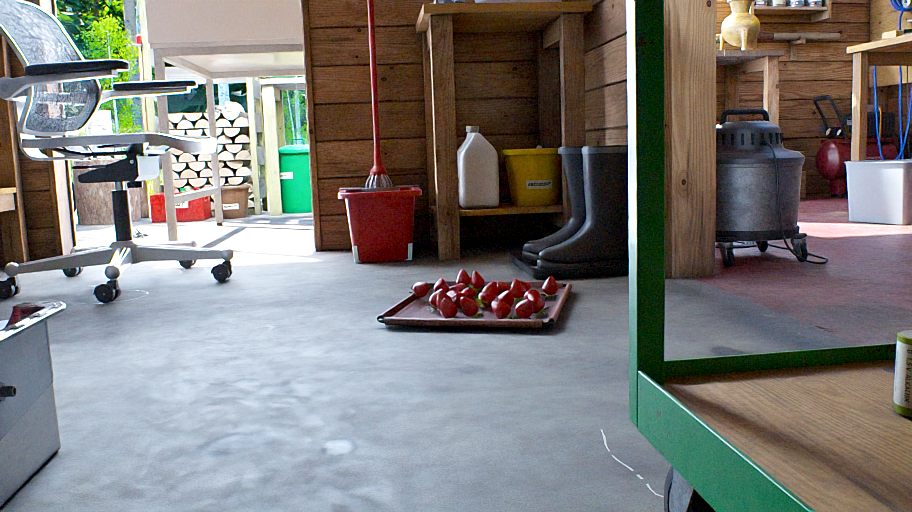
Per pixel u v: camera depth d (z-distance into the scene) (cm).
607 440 94.8
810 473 46.5
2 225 273.0
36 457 89.6
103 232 409.0
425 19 254.1
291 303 191.1
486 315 166.5
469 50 288.7
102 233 403.3
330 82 284.8
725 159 220.8
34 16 234.3
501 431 99.4
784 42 486.9
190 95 3251.4
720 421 56.1
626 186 219.7
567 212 259.5
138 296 208.6
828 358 68.9
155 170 232.8
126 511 79.4
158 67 315.3
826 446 50.5
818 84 492.2
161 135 204.1
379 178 279.0
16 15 223.2
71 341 157.7
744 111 231.5
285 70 412.5
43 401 92.7
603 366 126.9
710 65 199.8
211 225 426.2
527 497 80.1
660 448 60.1
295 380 125.2
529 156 266.4
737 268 218.9
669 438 58.1
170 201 323.2
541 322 151.3
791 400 59.9
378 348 144.1
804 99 492.8
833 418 55.6
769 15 480.6
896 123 486.5
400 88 287.9
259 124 503.5
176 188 485.3
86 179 219.8
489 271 230.0
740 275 207.3
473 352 138.8
